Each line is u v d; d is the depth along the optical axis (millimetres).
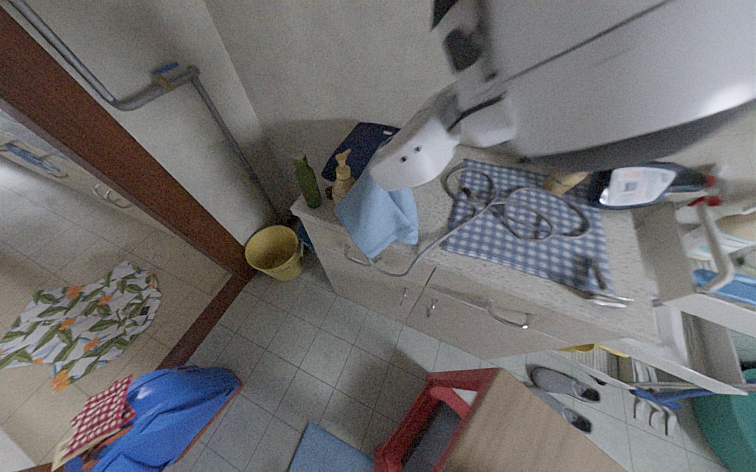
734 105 84
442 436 741
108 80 569
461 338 900
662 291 524
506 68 121
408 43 564
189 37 689
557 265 474
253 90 888
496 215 550
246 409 994
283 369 1074
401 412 975
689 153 511
